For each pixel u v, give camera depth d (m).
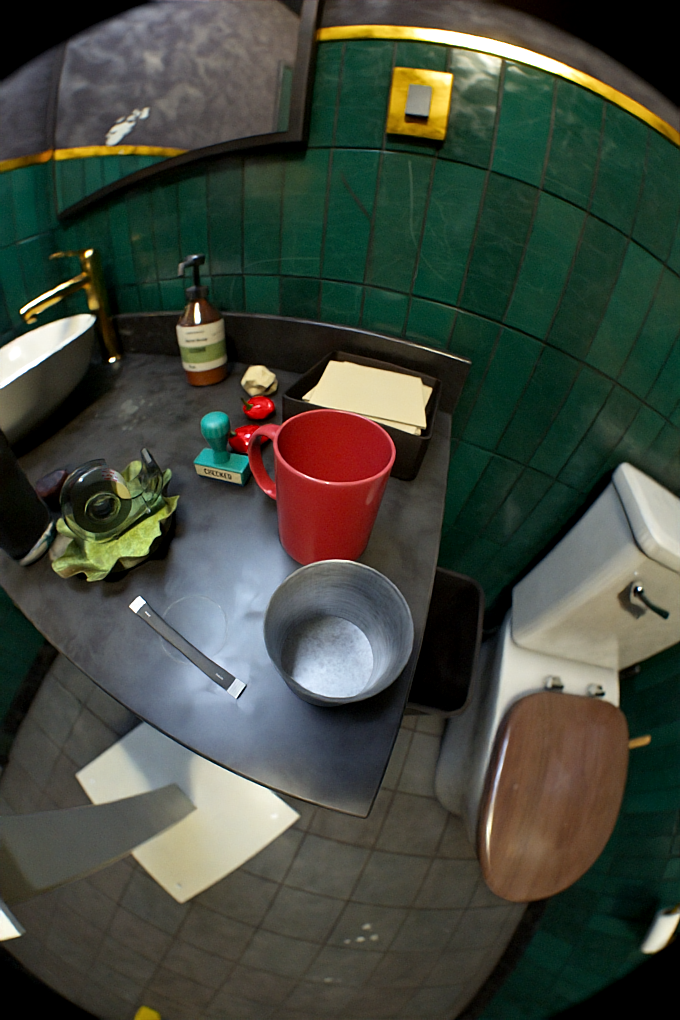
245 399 0.403
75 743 0.611
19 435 0.287
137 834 0.296
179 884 0.388
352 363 0.397
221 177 0.245
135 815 0.344
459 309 0.323
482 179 0.175
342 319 0.391
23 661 0.617
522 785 0.334
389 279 0.324
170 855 0.453
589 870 0.242
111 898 0.282
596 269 0.191
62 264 0.383
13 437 0.276
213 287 0.400
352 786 0.149
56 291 0.302
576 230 0.168
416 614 0.229
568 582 0.413
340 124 0.161
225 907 0.369
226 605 0.223
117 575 0.226
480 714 0.566
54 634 0.184
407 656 0.137
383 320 0.372
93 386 0.437
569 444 0.383
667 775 0.246
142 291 0.427
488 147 0.136
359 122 0.155
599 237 0.157
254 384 0.390
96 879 0.315
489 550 0.624
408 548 0.268
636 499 0.281
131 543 0.246
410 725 0.788
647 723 0.419
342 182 0.233
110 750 0.623
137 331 0.480
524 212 0.186
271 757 0.159
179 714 0.168
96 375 0.467
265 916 0.365
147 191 0.261
